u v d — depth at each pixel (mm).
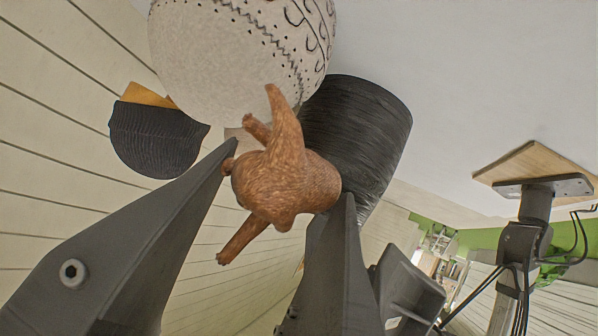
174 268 67
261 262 1878
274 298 2903
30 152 268
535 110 165
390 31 198
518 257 224
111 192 515
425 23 167
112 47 382
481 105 218
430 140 365
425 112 299
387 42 215
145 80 511
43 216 317
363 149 276
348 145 274
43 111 277
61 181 358
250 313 2156
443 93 242
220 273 1279
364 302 53
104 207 500
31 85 235
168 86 170
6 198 225
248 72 158
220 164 69
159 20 134
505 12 107
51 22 224
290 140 61
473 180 411
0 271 207
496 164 299
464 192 499
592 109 106
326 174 78
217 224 1091
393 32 198
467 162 360
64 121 334
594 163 144
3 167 213
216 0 125
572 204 241
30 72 224
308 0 154
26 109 239
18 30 173
